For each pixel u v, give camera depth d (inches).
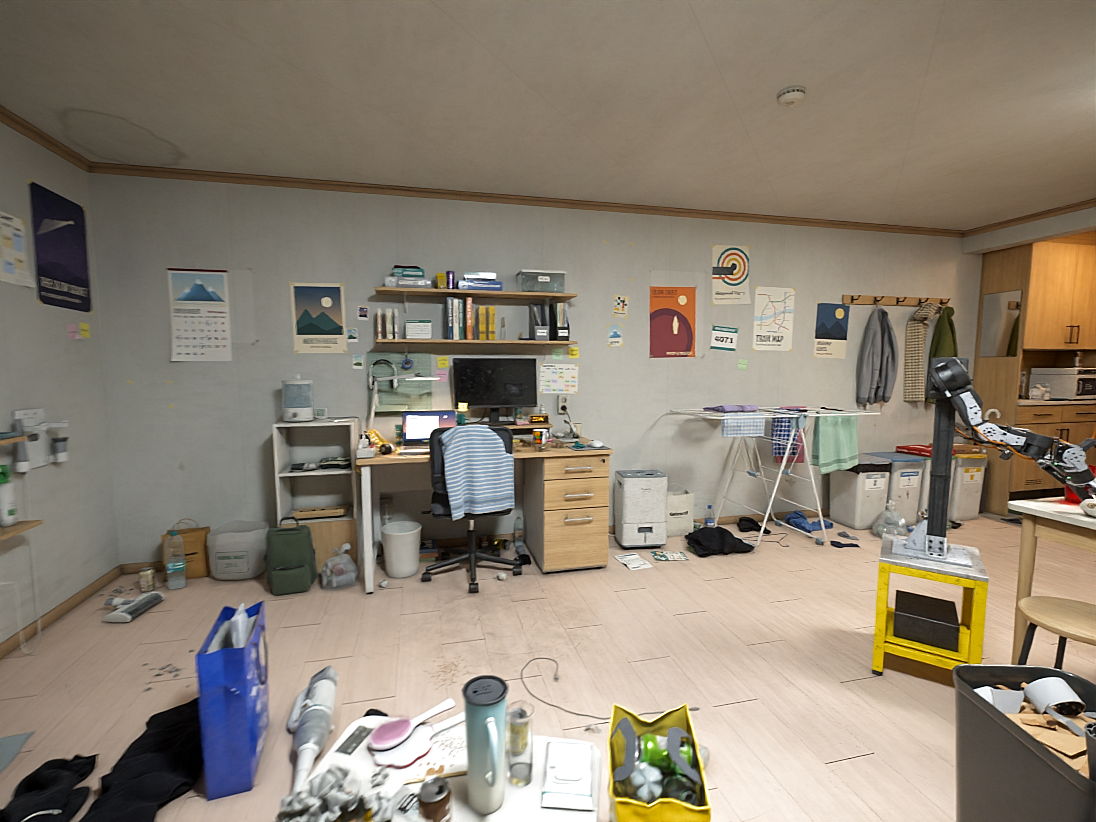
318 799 41.82
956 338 160.75
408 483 126.74
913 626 76.56
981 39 66.92
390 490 125.87
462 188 122.77
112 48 68.63
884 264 157.52
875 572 116.86
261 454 120.93
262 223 116.46
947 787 57.24
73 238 102.90
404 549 113.02
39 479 92.25
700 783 39.11
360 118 88.07
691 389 145.95
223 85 77.69
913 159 105.79
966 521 155.09
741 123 90.02
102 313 110.83
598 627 92.38
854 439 135.37
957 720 45.85
